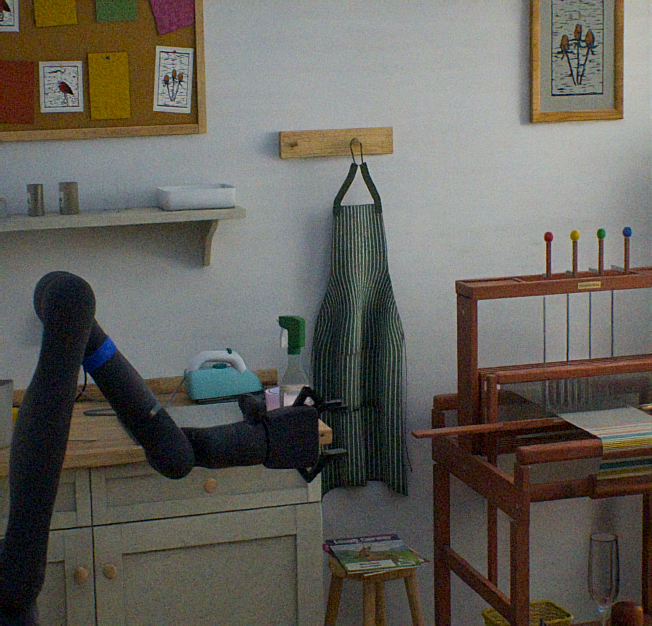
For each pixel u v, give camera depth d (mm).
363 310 4633
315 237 4592
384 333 4634
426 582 4829
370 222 4596
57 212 4346
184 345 4526
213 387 4380
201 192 4314
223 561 4077
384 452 4695
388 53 4582
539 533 4913
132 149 4413
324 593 4741
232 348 4566
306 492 4107
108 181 4406
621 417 4370
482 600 4889
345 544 4507
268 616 4130
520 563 4121
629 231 4449
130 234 4442
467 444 4448
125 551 3994
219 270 4526
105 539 3975
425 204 4672
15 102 4295
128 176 4420
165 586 4043
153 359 4506
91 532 3963
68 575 3961
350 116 4575
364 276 4613
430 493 4795
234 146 4492
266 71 4490
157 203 4452
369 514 4749
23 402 2640
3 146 4315
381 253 4618
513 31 4679
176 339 4517
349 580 4758
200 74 4421
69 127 4346
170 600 4051
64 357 2625
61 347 2620
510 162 4729
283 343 4159
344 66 4551
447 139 4665
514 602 4141
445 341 4745
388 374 4648
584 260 4837
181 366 4531
